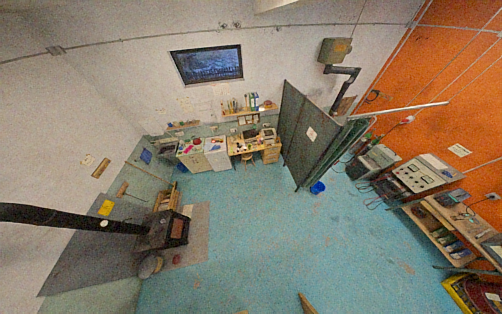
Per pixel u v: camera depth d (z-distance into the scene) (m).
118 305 1.429
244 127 2.813
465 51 1.382
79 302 1.114
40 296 0.901
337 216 2.301
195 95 2.027
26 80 1.029
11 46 0.951
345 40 1.620
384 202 2.417
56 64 1.260
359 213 2.314
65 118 1.284
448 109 1.630
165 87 1.835
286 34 1.640
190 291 1.722
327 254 1.934
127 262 1.630
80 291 1.141
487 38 1.209
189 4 1.257
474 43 1.303
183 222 2.036
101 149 1.608
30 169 0.990
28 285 0.858
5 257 0.789
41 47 1.149
